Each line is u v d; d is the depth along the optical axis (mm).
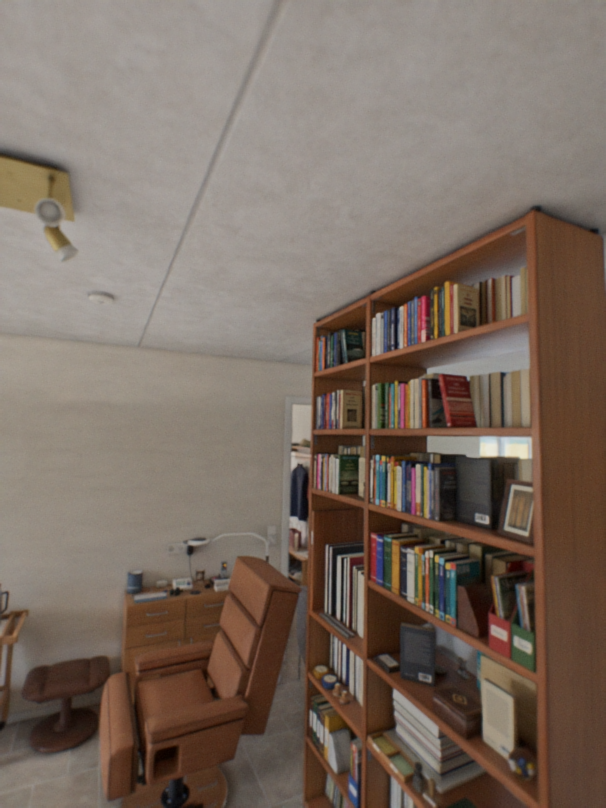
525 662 1132
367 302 1931
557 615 1109
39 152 1018
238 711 2062
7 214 1316
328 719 2060
